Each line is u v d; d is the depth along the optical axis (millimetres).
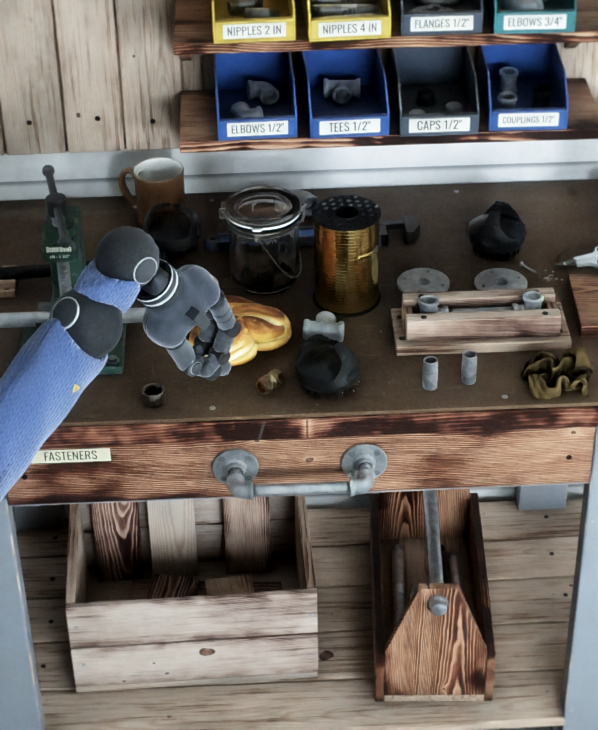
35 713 2735
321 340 2506
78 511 2940
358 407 2374
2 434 2068
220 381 2429
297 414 2364
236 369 2452
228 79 2712
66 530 3190
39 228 2777
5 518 2499
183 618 2777
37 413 2073
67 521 3210
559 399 2379
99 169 2831
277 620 2794
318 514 3213
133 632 2787
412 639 2743
